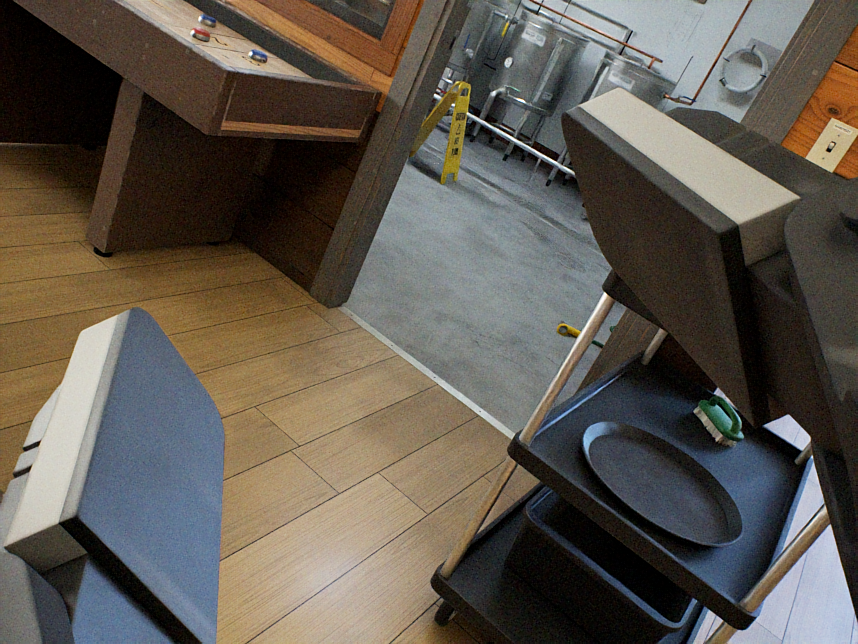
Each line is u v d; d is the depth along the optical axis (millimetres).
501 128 6900
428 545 1890
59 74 2811
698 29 5882
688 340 78
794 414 64
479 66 6426
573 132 87
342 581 1678
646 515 1420
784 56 1962
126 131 2248
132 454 74
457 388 2636
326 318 2693
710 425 1877
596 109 84
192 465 87
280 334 2474
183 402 92
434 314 3089
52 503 64
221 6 2713
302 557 1692
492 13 5919
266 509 1774
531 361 3073
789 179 67
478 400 2623
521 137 6478
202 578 77
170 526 76
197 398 97
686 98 5581
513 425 2571
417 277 3355
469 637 1686
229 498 1757
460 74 7036
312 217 2733
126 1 2316
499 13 5922
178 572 73
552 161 5657
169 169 2420
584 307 3902
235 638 1450
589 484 1443
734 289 61
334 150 2629
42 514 63
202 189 2585
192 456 88
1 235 2320
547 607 1663
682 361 2105
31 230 2413
